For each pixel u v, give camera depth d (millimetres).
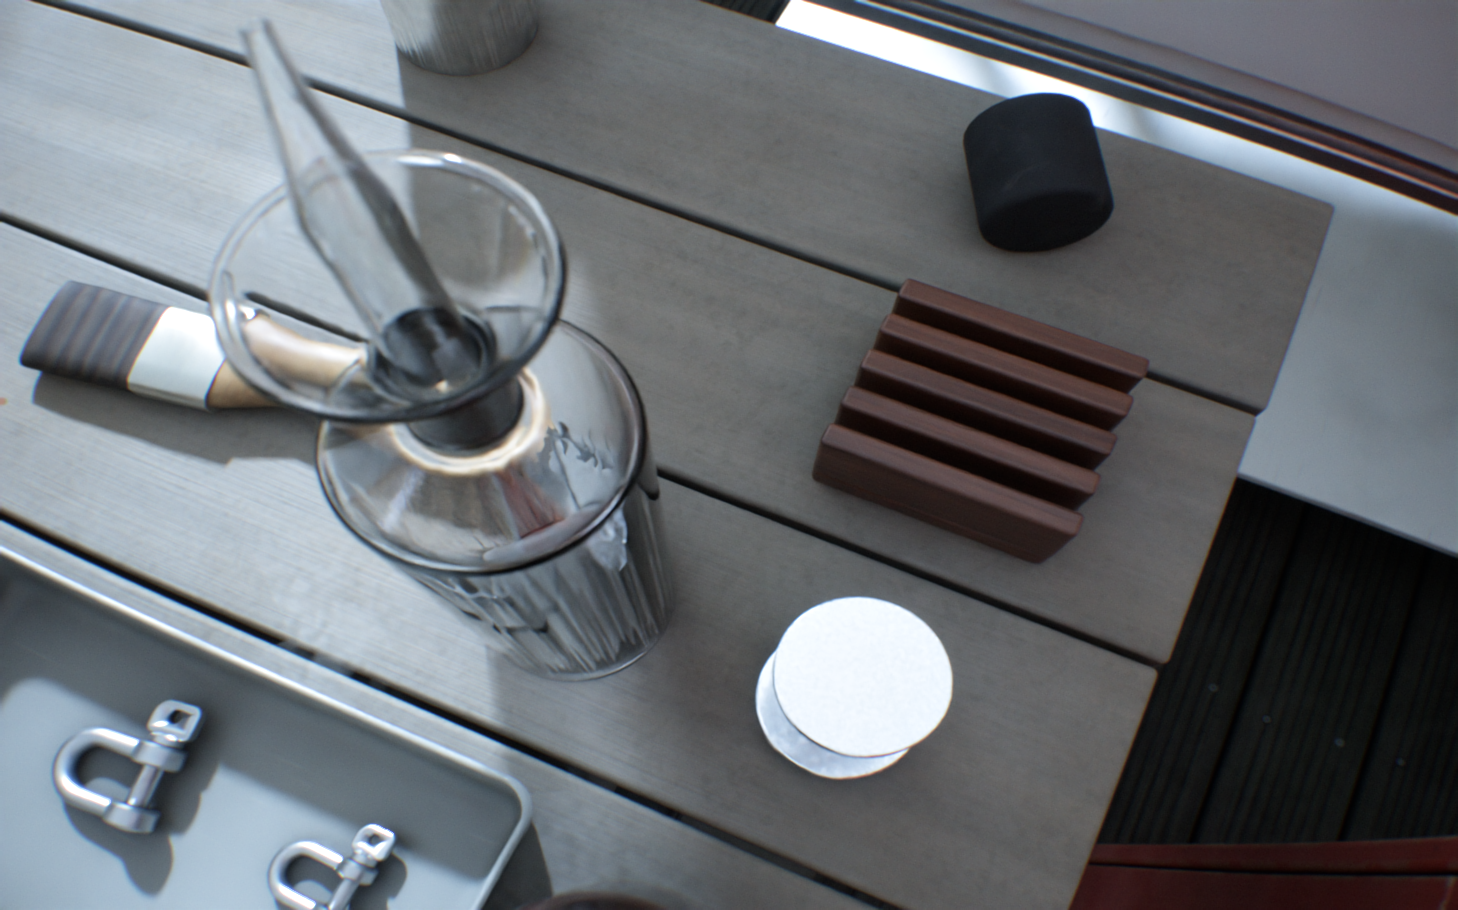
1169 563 410
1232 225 467
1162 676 1233
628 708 389
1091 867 801
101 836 369
